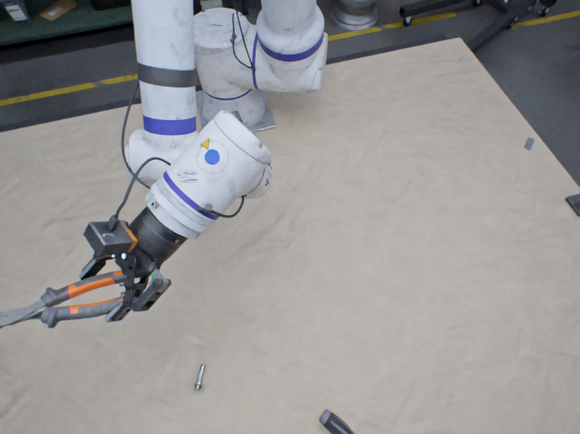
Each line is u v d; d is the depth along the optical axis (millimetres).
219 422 746
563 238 940
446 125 1126
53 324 497
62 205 996
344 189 1016
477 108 1160
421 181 1027
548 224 960
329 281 888
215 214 492
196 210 483
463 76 1230
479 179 1029
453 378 783
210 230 957
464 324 837
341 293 874
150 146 602
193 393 772
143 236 492
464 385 776
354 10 2515
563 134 2130
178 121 582
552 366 794
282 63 853
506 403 760
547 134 2130
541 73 2378
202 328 836
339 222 966
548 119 2186
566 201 991
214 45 868
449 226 959
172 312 854
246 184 508
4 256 925
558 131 2141
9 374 792
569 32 2577
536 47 2501
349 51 2492
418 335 826
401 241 939
